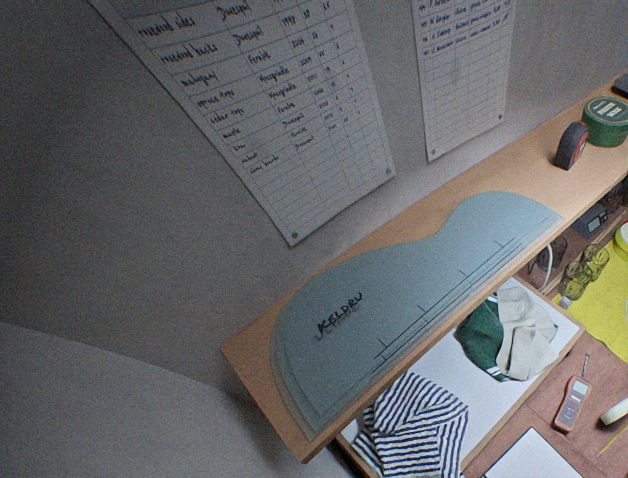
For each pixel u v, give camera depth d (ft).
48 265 0.811
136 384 0.985
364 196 1.403
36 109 0.677
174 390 1.130
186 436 0.985
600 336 2.914
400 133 1.307
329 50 0.917
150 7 0.685
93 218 0.803
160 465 0.810
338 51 0.935
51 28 0.642
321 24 0.871
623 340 2.906
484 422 2.312
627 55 2.276
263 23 0.792
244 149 0.919
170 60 0.733
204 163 0.877
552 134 1.983
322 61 0.920
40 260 0.798
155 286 0.984
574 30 1.673
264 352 1.302
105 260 0.866
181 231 0.940
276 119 0.926
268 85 0.863
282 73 0.869
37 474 0.606
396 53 1.068
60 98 0.684
